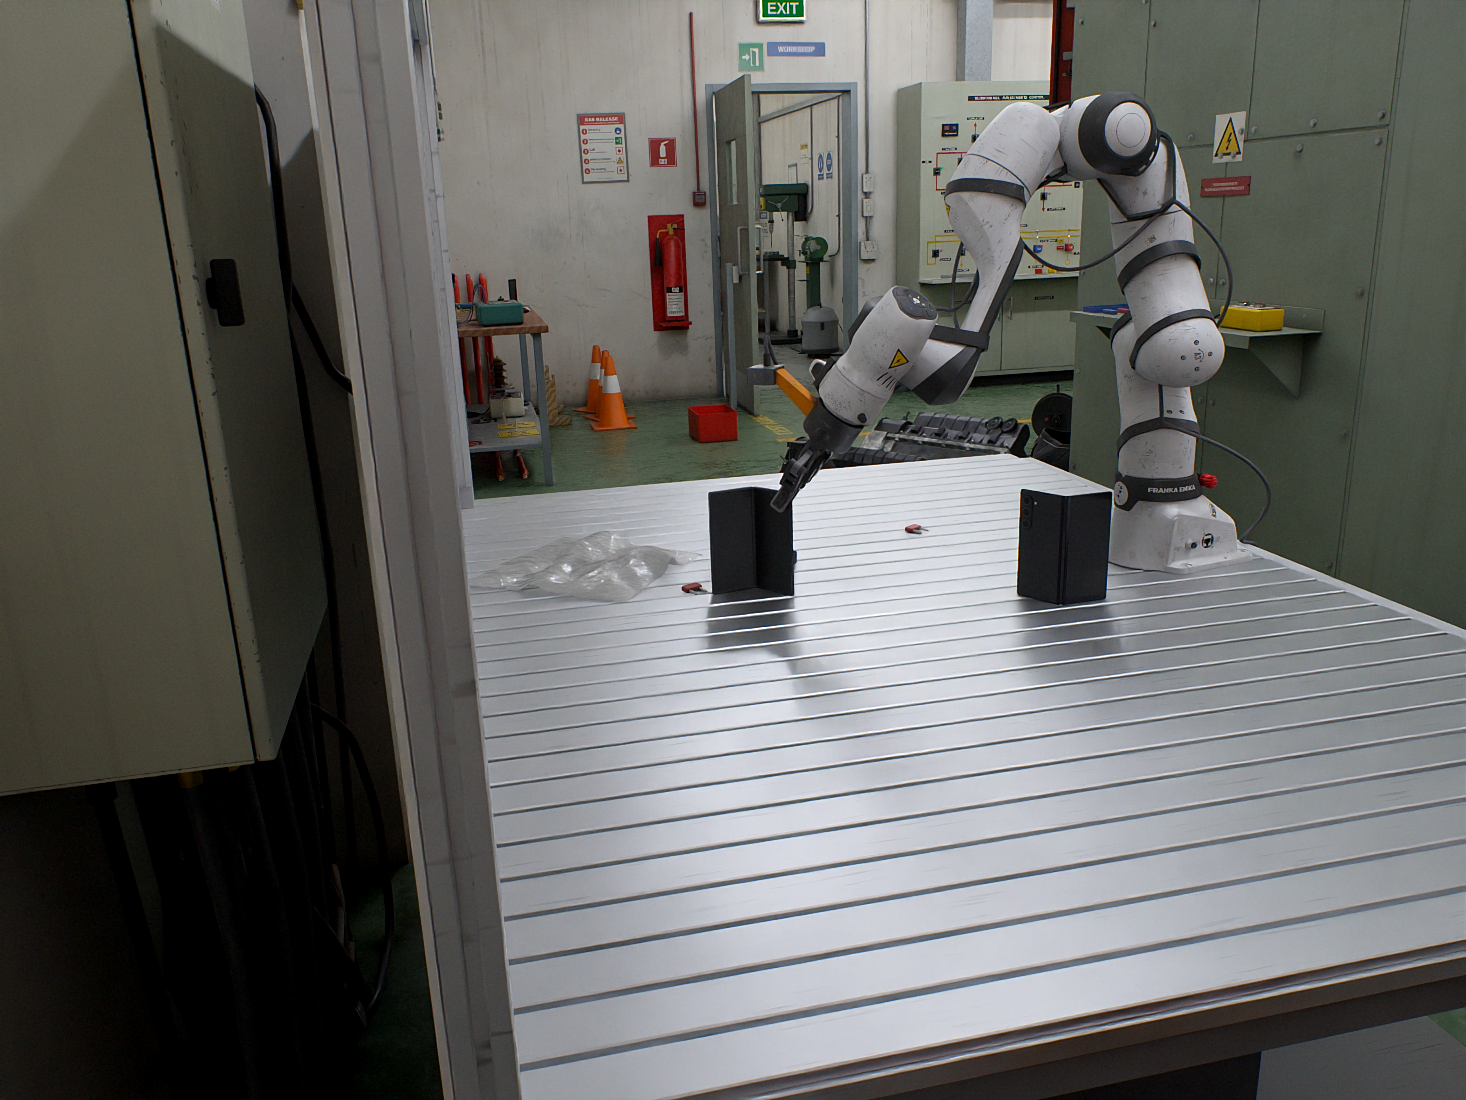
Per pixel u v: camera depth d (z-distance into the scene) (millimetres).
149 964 1201
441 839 643
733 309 7525
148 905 1626
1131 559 1753
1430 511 2436
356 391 568
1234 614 1544
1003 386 8360
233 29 1292
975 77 7947
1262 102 2808
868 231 8309
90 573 1036
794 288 11591
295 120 1954
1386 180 2463
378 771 2302
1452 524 2384
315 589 1485
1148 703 1280
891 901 931
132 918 1181
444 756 640
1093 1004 803
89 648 1054
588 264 7944
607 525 2115
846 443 1571
